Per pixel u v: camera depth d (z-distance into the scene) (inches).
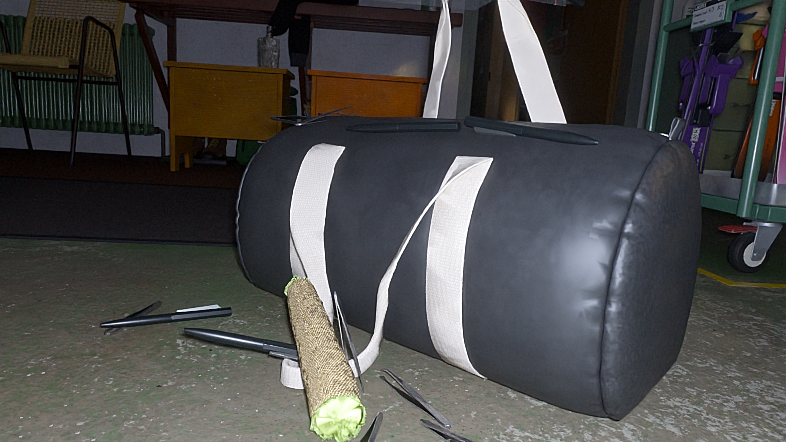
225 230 43.94
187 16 113.03
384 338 23.69
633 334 15.25
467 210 17.68
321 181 22.01
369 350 19.51
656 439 16.88
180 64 86.22
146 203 54.93
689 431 17.48
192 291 28.48
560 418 17.79
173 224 45.08
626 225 14.92
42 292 26.89
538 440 16.41
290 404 17.62
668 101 116.08
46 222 42.75
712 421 18.21
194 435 15.57
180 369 19.59
